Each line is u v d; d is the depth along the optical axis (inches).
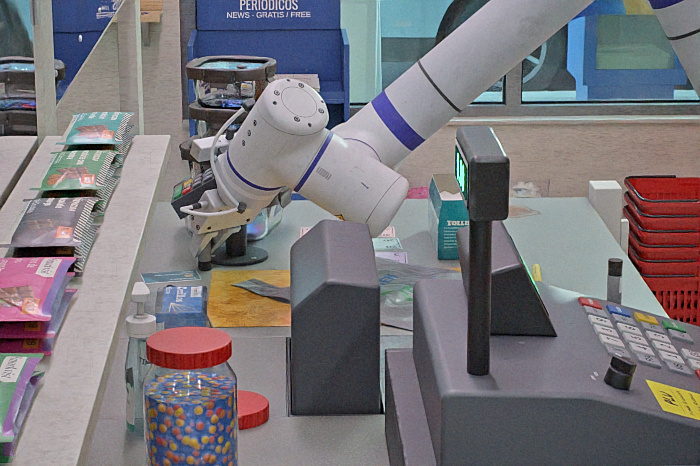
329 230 90.72
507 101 216.95
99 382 43.88
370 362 83.28
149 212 60.54
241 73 110.19
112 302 50.19
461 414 64.94
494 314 70.82
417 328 76.18
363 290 82.35
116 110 213.49
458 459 65.39
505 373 66.77
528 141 216.33
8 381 41.28
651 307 99.75
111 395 86.30
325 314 82.59
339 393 83.62
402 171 216.73
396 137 103.32
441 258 109.22
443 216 108.55
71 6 209.55
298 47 211.60
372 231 99.44
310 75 210.23
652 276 205.76
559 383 65.89
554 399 64.92
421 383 74.27
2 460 38.31
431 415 69.29
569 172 217.52
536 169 217.27
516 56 102.22
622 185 218.19
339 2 210.15
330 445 80.00
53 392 43.12
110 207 60.69
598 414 65.13
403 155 104.46
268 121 96.93
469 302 65.95
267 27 210.61
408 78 103.29
